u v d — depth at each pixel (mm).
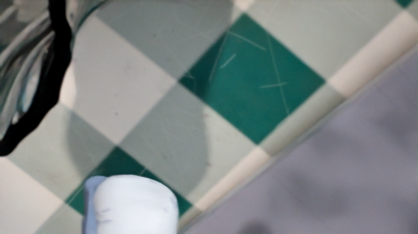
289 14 396
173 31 414
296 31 400
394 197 424
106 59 429
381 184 422
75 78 439
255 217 448
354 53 400
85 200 145
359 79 406
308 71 410
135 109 441
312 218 441
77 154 463
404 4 381
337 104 415
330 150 418
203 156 447
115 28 419
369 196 427
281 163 428
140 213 138
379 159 415
